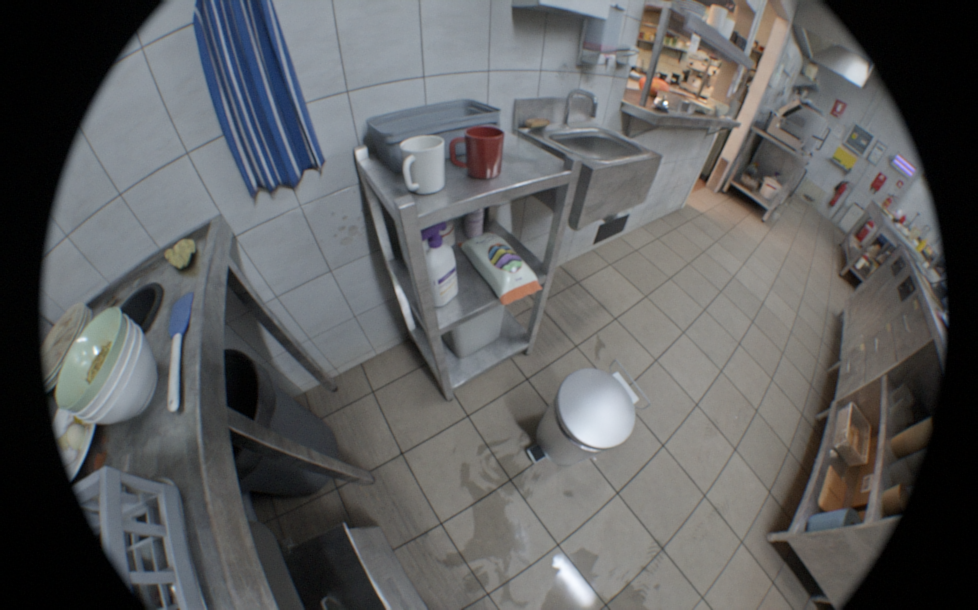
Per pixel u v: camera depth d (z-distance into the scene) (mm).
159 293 355
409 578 747
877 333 858
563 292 1560
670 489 943
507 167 599
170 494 170
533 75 732
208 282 367
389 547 759
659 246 1883
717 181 2551
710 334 1424
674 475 977
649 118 939
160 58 212
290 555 501
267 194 564
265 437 417
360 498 905
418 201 501
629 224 1877
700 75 2152
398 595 569
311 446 799
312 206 666
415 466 999
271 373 950
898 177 1631
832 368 1213
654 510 898
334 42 415
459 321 783
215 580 136
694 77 2295
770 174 2593
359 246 849
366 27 425
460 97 681
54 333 231
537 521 893
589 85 857
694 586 689
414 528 859
